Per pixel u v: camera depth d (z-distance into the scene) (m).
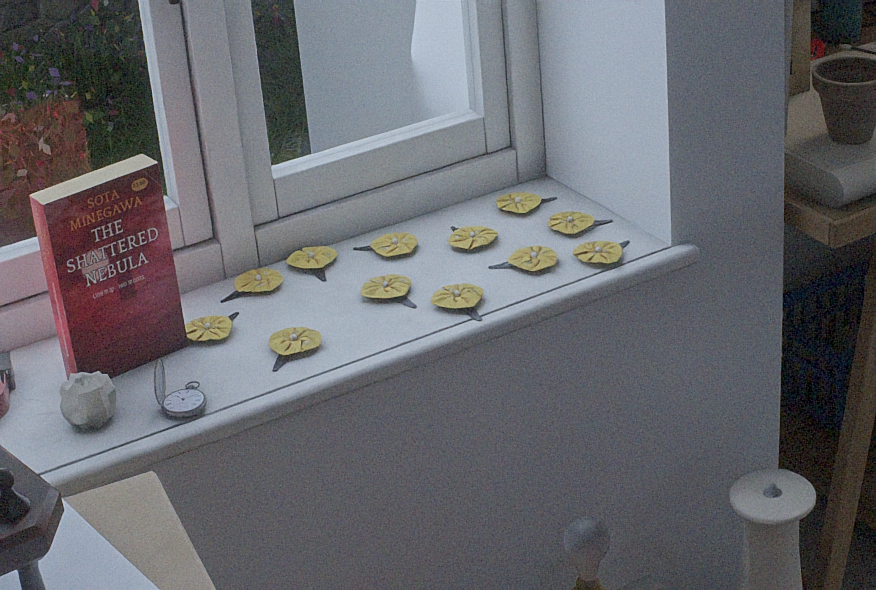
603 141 2.072
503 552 2.027
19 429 1.710
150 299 1.802
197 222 1.979
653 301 2.013
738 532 2.268
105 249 1.743
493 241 2.048
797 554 2.042
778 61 1.987
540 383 1.959
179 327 1.840
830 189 2.064
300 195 2.048
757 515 1.978
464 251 2.028
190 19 1.862
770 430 2.226
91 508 1.469
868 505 2.658
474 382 1.902
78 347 1.757
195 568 1.372
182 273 1.978
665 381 2.076
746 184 2.031
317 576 1.877
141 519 1.447
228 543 1.790
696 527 2.213
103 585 1.354
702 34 1.903
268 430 1.766
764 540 2.012
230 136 1.947
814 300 3.154
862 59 2.152
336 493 1.849
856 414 2.278
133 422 1.707
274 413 1.729
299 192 2.045
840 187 2.044
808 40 2.295
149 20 1.856
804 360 2.806
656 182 1.985
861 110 2.093
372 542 1.904
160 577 1.363
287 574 1.852
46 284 1.896
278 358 1.806
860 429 2.291
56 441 1.682
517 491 2.002
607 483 2.085
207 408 1.723
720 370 2.126
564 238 2.038
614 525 2.121
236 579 1.814
